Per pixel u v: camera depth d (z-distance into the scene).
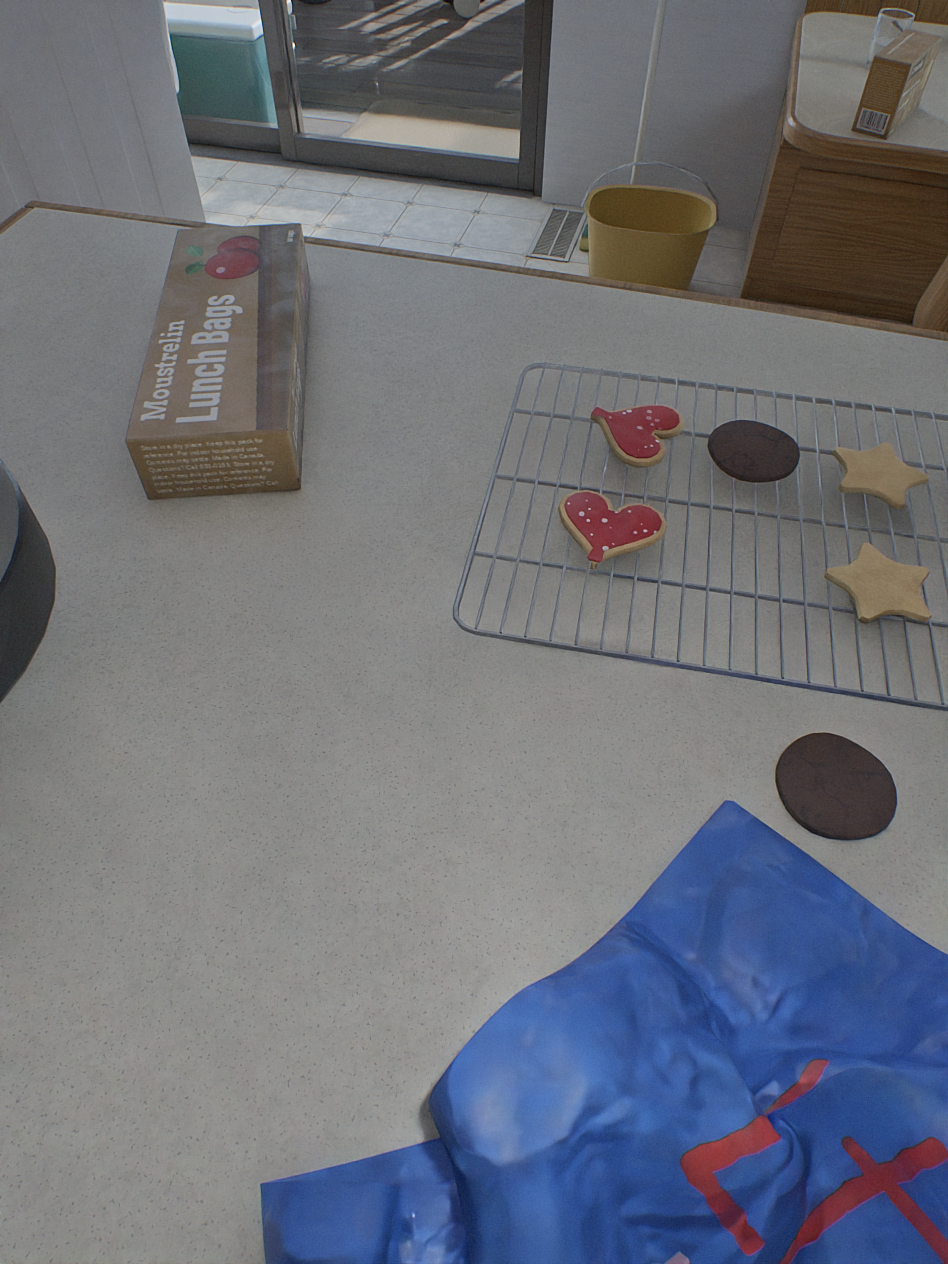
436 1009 0.361
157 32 2.033
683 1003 0.324
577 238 2.620
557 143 2.629
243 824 0.413
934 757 0.439
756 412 0.588
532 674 0.470
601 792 0.425
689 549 0.530
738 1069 0.330
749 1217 0.276
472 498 0.557
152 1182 0.320
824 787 0.420
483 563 0.522
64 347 0.663
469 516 0.547
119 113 2.120
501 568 0.519
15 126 2.030
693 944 0.375
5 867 0.398
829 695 0.463
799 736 0.446
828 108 1.413
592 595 0.506
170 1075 0.343
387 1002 0.362
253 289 0.622
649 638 0.486
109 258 0.749
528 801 0.422
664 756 0.439
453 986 0.367
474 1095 0.270
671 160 2.578
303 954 0.375
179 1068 0.345
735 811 0.415
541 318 0.691
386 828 0.412
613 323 0.688
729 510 0.530
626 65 2.413
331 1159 0.326
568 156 2.650
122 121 2.135
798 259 2.272
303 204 2.760
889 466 0.543
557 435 0.598
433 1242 0.307
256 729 0.447
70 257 0.750
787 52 2.284
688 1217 0.273
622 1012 0.294
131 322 0.685
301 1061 0.347
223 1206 0.315
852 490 0.533
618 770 0.433
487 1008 0.361
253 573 0.515
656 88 2.438
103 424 0.603
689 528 0.542
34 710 0.453
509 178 2.792
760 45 2.288
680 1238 0.276
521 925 0.384
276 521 0.543
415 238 2.621
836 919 0.376
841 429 0.606
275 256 0.653
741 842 0.400
